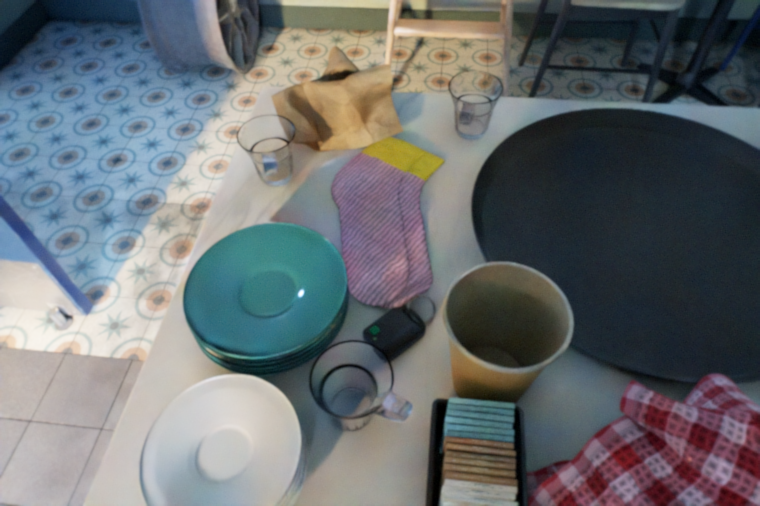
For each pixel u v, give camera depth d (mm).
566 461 386
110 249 1765
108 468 423
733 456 301
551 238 550
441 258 543
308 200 598
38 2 2626
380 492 406
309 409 448
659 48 1872
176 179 1963
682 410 320
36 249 1362
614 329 482
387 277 520
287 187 612
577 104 691
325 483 411
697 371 455
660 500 309
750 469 296
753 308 492
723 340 472
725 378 400
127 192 1929
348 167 623
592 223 560
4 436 1385
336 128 650
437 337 487
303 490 409
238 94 2277
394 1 1919
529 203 581
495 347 470
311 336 437
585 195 586
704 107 680
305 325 446
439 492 389
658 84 2236
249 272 493
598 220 563
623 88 2226
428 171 616
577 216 567
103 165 2022
